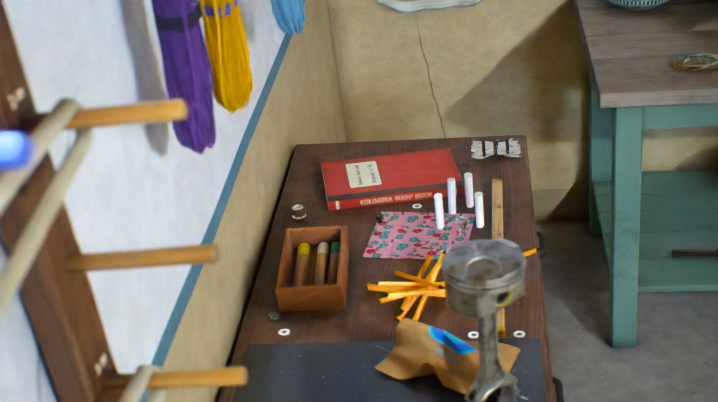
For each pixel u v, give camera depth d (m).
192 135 1.303
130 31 1.330
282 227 2.039
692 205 2.949
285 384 1.627
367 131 3.189
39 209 0.833
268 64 2.148
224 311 1.710
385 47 3.038
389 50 3.042
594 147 3.052
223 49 1.442
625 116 2.384
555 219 3.308
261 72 2.081
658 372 2.647
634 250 2.576
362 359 1.663
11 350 0.971
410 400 1.569
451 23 2.983
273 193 2.131
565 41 2.987
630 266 2.603
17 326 0.986
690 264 2.703
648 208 2.956
